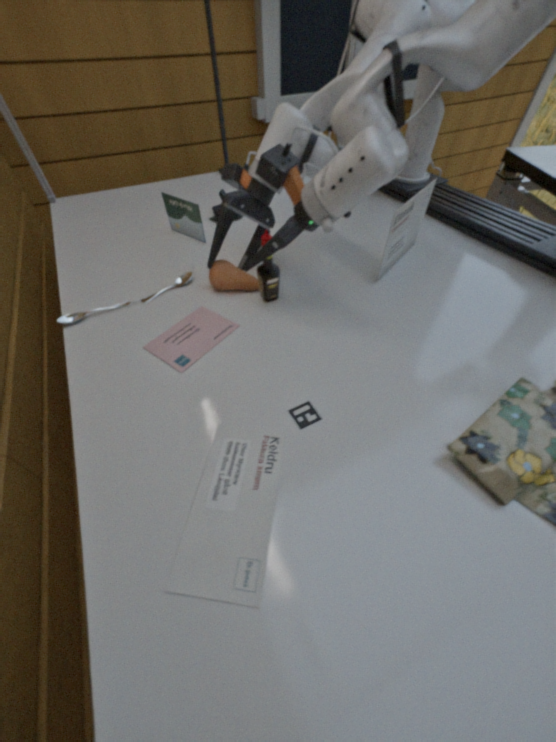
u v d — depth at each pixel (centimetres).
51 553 58.5
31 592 50.1
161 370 58.1
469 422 50.0
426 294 72.5
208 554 38.1
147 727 29.5
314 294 73.1
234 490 43.1
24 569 50.4
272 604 35.1
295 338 63.3
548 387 54.4
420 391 54.1
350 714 29.8
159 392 54.7
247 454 46.6
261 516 40.8
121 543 39.3
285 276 78.2
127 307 70.6
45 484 65.4
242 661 32.1
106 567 37.6
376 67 43.3
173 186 119.0
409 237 80.5
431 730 29.2
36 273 109.4
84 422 50.9
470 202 95.8
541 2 39.0
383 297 72.0
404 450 47.0
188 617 34.5
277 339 63.2
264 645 32.9
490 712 29.9
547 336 62.7
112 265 82.4
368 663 32.0
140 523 40.7
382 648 32.7
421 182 105.3
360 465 45.5
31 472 61.8
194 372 57.6
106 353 61.2
